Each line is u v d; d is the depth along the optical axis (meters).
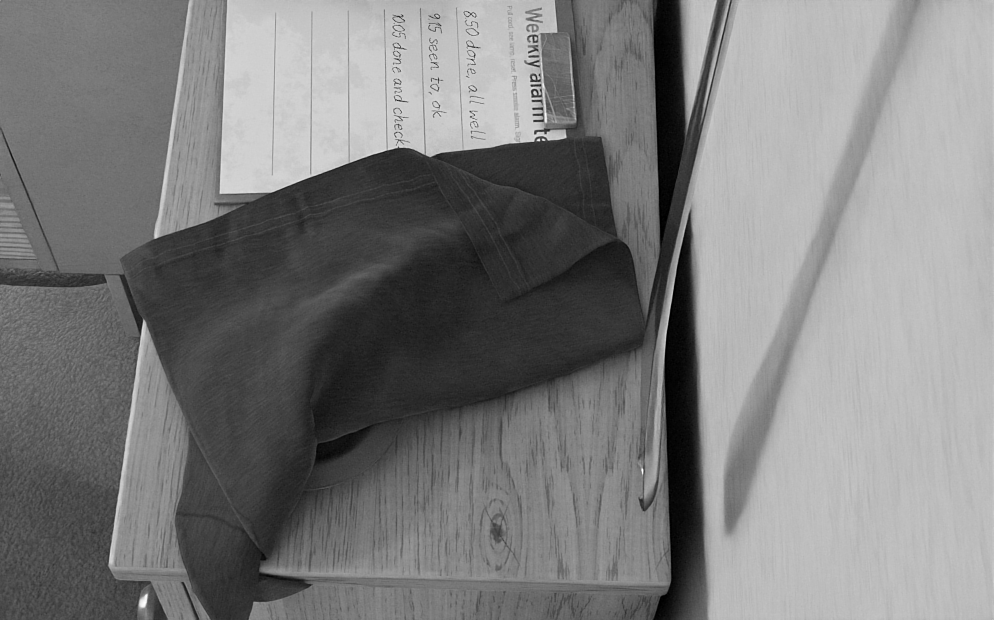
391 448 0.911
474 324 0.945
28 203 1.594
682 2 1.077
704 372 0.920
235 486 0.876
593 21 1.060
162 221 0.982
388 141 1.007
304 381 0.878
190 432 0.903
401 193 0.985
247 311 0.939
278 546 0.882
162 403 0.923
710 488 0.884
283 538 0.885
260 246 0.971
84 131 1.485
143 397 0.925
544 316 0.948
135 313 1.789
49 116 1.466
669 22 1.153
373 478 0.902
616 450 0.912
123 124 1.474
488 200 0.968
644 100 1.029
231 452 0.882
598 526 0.890
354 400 0.896
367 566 0.877
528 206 0.967
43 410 1.776
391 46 1.043
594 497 0.898
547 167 0.997
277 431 0.873
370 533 0.887
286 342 0.903
